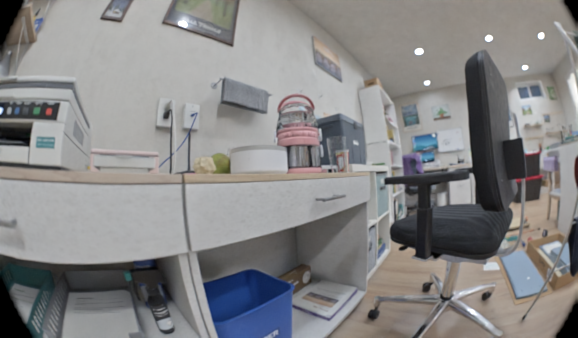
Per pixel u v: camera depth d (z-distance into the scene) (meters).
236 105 0.907
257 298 0.649
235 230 0.355
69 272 0.228
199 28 0.810
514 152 0.319
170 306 0.357
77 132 0.245
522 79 1.771
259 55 1.142
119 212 0.203
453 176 0.334
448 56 2.114
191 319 0.282
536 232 0.670
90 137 0.384
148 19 0.592
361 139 1.283
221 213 0.338
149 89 0.640
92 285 0.282
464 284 0.685
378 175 1.364
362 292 0.851
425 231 0.417
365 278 0.864
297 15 1.557
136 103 0.598
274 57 1.248
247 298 0.633
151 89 0.647
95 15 0.361
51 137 0.140
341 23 1.815
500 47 1.414
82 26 0.324
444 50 1.998
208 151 0.846
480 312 0.407
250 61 1.082
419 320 0.568
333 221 1.016
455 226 0.419
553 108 1.197
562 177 0.452
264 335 0.419
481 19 1.126
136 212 0.224
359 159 1.223
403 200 2.623
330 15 1.693
